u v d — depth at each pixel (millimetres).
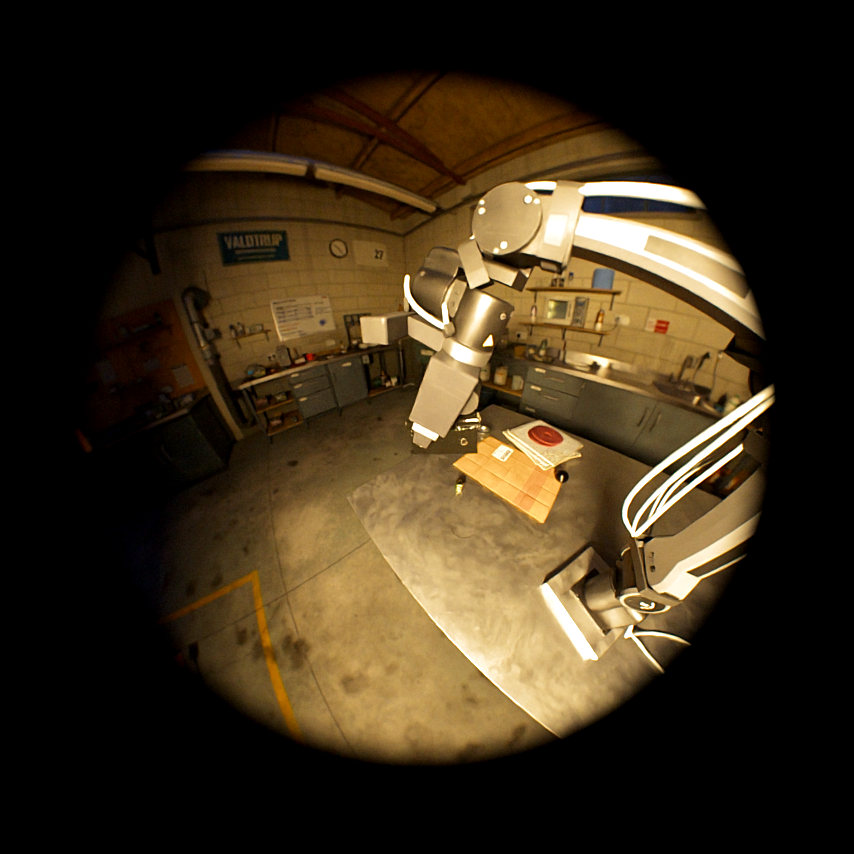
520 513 383
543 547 303
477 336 158
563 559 273
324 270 2160
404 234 2574
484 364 185
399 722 284
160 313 1007
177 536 832
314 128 703
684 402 727
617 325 1228
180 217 735
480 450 590
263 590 710
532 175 1022
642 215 640
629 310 1094
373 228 2250
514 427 703
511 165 1095
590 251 80
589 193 54
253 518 1136
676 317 806
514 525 359
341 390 2533
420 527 377
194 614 456
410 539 353
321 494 1405
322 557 950
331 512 1256
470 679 425
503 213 90
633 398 1010
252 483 1466
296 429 2369
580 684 97
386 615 691
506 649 168
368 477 1580
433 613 228
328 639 563
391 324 157
